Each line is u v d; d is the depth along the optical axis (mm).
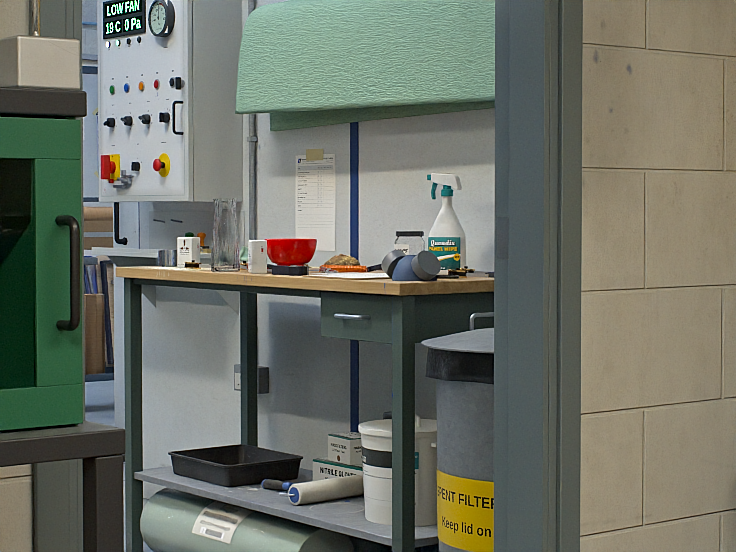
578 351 2902
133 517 4857
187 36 5152
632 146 2995
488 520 3506
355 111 4773
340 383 4905
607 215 2960
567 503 2897
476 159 4388
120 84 5501
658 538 3074
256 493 4488
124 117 5445
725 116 3155
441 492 3632
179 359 5649
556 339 2884
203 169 5204
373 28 4543
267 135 5181
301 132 5033
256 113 5005
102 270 10569
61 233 1842
